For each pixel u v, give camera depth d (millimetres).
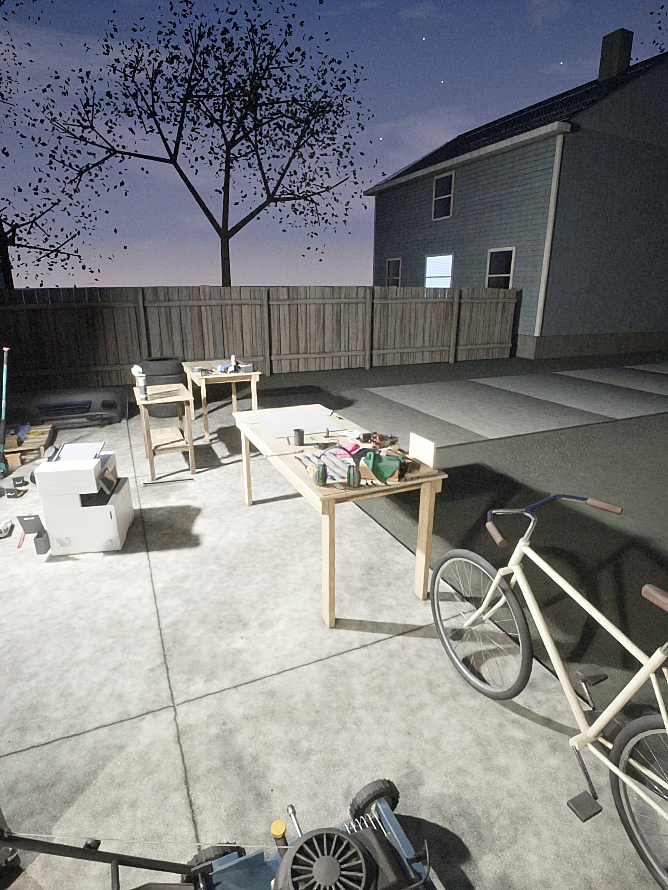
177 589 2958
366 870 1135
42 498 3174
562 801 1703
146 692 2189
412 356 11712
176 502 4165
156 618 2693
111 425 6498
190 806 1692
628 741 1479
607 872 1475
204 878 1234
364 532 3665
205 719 2053
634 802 1690
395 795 1619
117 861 1108
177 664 2360
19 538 3540
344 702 2146
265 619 2694
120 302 8755
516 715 2071
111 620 2670
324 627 2632
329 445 3107
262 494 4335
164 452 4616
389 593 2929
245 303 9684
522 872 1485
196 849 1554
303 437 3088
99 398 6912
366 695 2184
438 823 1638
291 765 1852
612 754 1532
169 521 3825
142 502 4161
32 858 1508
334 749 1920
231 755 1891
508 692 1975
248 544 3488
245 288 9643
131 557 3307
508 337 12768
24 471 4852
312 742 1950
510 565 1880
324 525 2480
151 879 1464
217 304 9468
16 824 1609
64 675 2276
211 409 7356
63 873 1470
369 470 2535
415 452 2787
